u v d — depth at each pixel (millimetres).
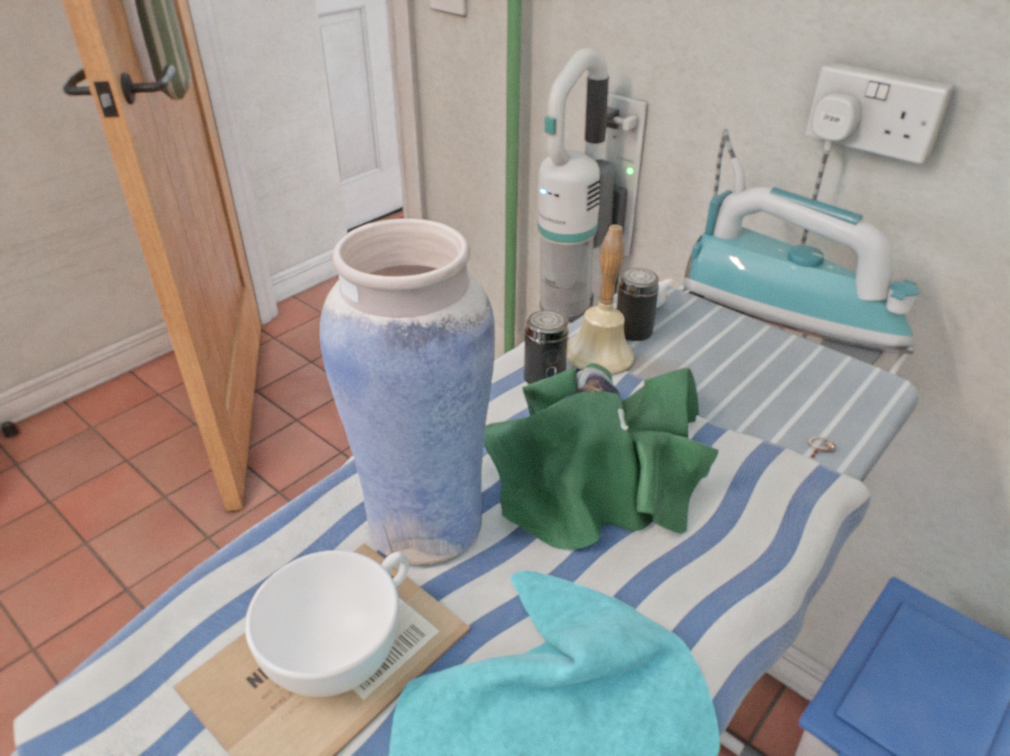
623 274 884
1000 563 1098
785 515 684
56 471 1971
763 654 584
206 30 1999
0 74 1782
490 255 1537
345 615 579
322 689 498
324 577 578
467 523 625
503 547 654
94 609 1637
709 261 979
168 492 1914
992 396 998
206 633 584
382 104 2950
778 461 741
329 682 493
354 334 492
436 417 520
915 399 828
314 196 2607
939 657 1032
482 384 536
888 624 1077
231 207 2206
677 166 1155
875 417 799
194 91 1930
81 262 2101
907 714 967
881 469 1159
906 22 870
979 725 956
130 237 2177
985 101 854
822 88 930
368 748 513
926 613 1094
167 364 2351
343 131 2868
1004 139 858
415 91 1452
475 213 1509
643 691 544
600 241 1239
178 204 1620
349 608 581
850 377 855
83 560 1740
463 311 504
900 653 1037
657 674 555
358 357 494
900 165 944
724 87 1049
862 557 1258
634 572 633
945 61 862
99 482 1941
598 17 1130
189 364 1584
